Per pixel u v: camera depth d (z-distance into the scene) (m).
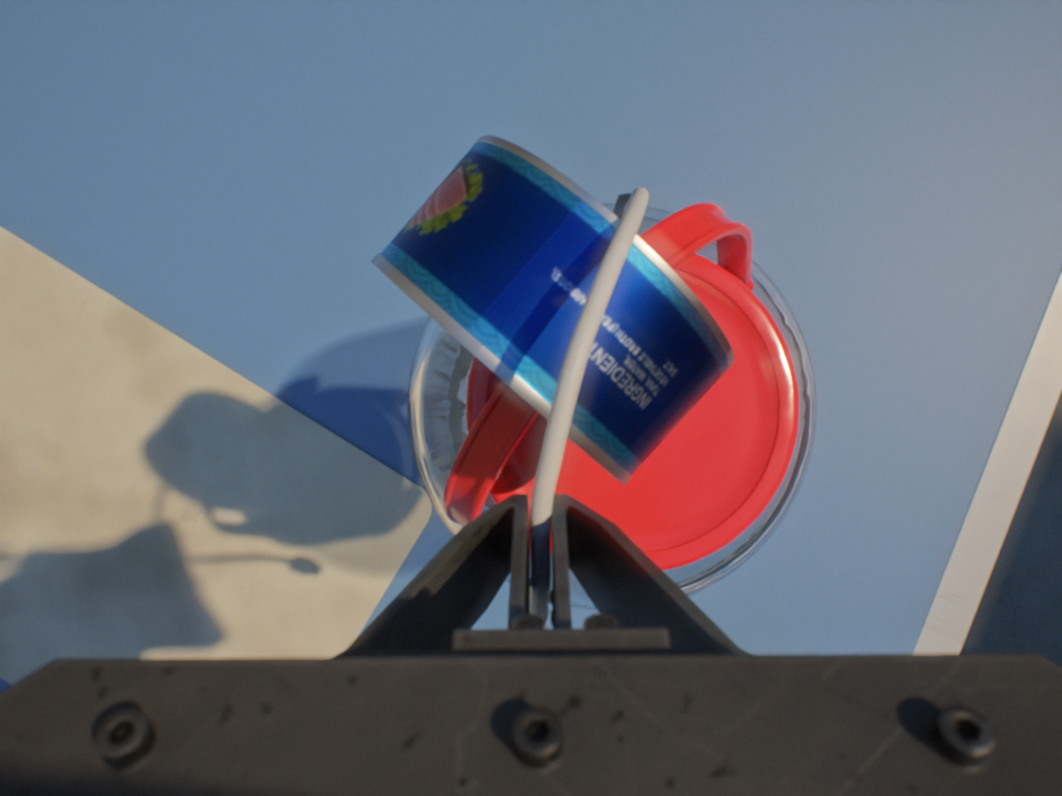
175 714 0.074
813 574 0.535
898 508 0.534
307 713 0.073
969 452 0.533
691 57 0.542
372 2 0.550
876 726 0.071
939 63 0.537
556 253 0.157
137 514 0.548
